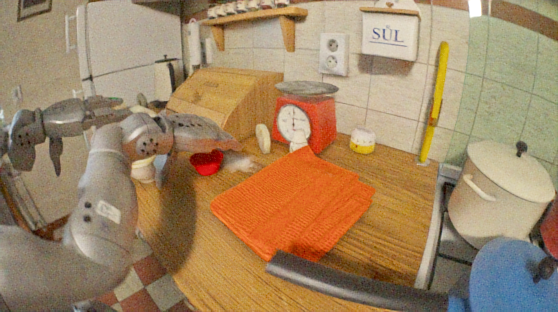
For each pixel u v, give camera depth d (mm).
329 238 284
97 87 781
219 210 320
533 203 147
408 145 546
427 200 360
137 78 946
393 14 385
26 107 732
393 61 506
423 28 426
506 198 183
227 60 915
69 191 1097
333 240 280
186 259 254
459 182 297
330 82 646
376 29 421
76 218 109
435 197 392
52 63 846
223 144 369
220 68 823
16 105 653
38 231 809
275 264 152
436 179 423
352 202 356
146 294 797
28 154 172
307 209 332
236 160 513
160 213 332
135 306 706
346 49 557
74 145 1113
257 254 265
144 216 319
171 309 756
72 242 95
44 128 193
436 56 429
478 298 98
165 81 890
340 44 551
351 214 327
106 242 117
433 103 427
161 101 914
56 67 881
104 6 680
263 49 769
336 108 661
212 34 929
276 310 195
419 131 515
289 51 679
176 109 709
